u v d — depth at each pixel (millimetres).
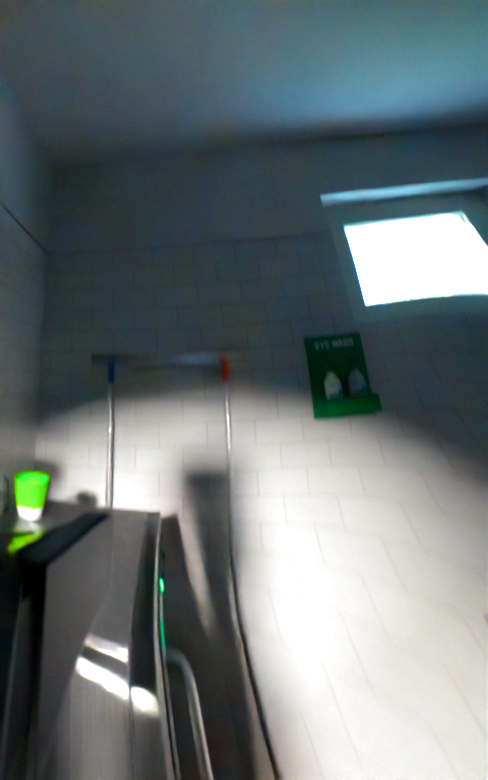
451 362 1001
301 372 1181
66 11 1136
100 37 1227
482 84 1169
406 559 835
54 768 253
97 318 1551
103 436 1297
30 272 1517
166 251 1606
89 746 251
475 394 946
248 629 853
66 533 63
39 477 678
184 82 1393
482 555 817
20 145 1541
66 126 1693
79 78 1414
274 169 1629
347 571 851
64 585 52
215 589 912
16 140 1500
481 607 790
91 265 1685
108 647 286
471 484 866
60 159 1947
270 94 1398
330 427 1046
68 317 1593
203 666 847
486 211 1288
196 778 795
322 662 803
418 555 834
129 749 245
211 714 816
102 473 1224
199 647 863
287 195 1546
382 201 1488
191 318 1427
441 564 821
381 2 931
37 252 1628
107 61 1326
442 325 1060
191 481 1116
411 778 741
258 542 941
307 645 817
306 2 991
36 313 1537
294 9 1024
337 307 1244
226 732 802
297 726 782
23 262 1452
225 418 1147
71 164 1986
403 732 756
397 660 783
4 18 1168
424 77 1167
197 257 1547
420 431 943
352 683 784
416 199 1425
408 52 1078
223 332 1358
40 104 1563
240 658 836
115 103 1534
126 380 1384
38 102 1552
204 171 1745
